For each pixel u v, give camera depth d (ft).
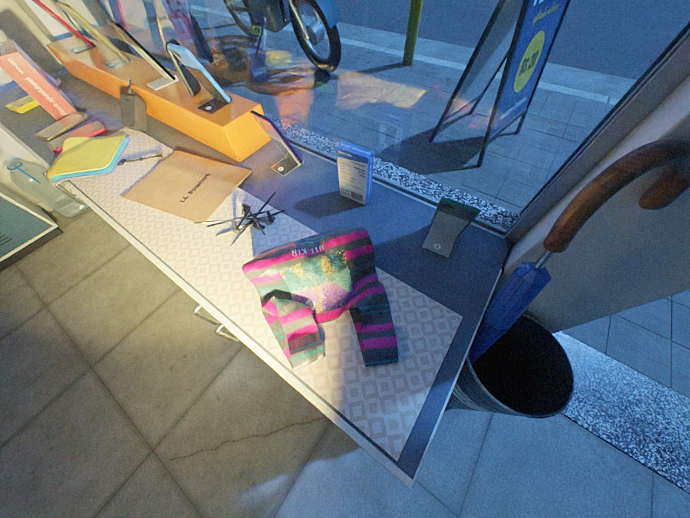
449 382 1.288
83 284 3.764
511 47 3.431
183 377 3.011
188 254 1.774
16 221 3.749
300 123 5.944
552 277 1.446
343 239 1.516
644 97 0.928
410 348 1.376
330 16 5.693
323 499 2.383
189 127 2.430
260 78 7.334
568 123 5.553
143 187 2.160
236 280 1.646
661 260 1.050
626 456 2.474
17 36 3.505
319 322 1.466
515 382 2.035
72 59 3.035
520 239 1.677
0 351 3.260
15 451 2.673
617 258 1.151
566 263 1.326
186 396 2.899
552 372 1.667
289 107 6.374
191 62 1.877
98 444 2.680
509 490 2.371
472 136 5.425
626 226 1.035
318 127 5.827
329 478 2.464
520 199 4.370
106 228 4.360
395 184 2.127
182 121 2.424
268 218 1.932
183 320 3.400
